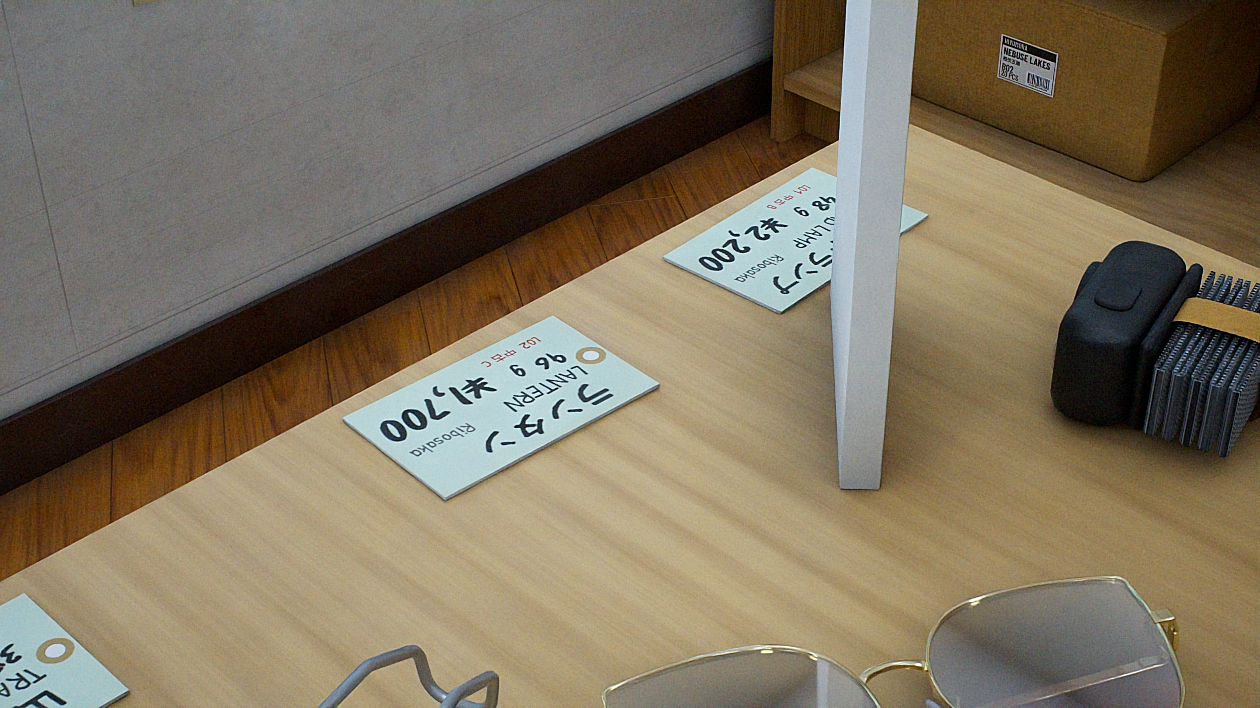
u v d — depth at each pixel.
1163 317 0.538
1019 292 0.610
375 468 0.539
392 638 0.481
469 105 1.909
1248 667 0.469
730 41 2.165
